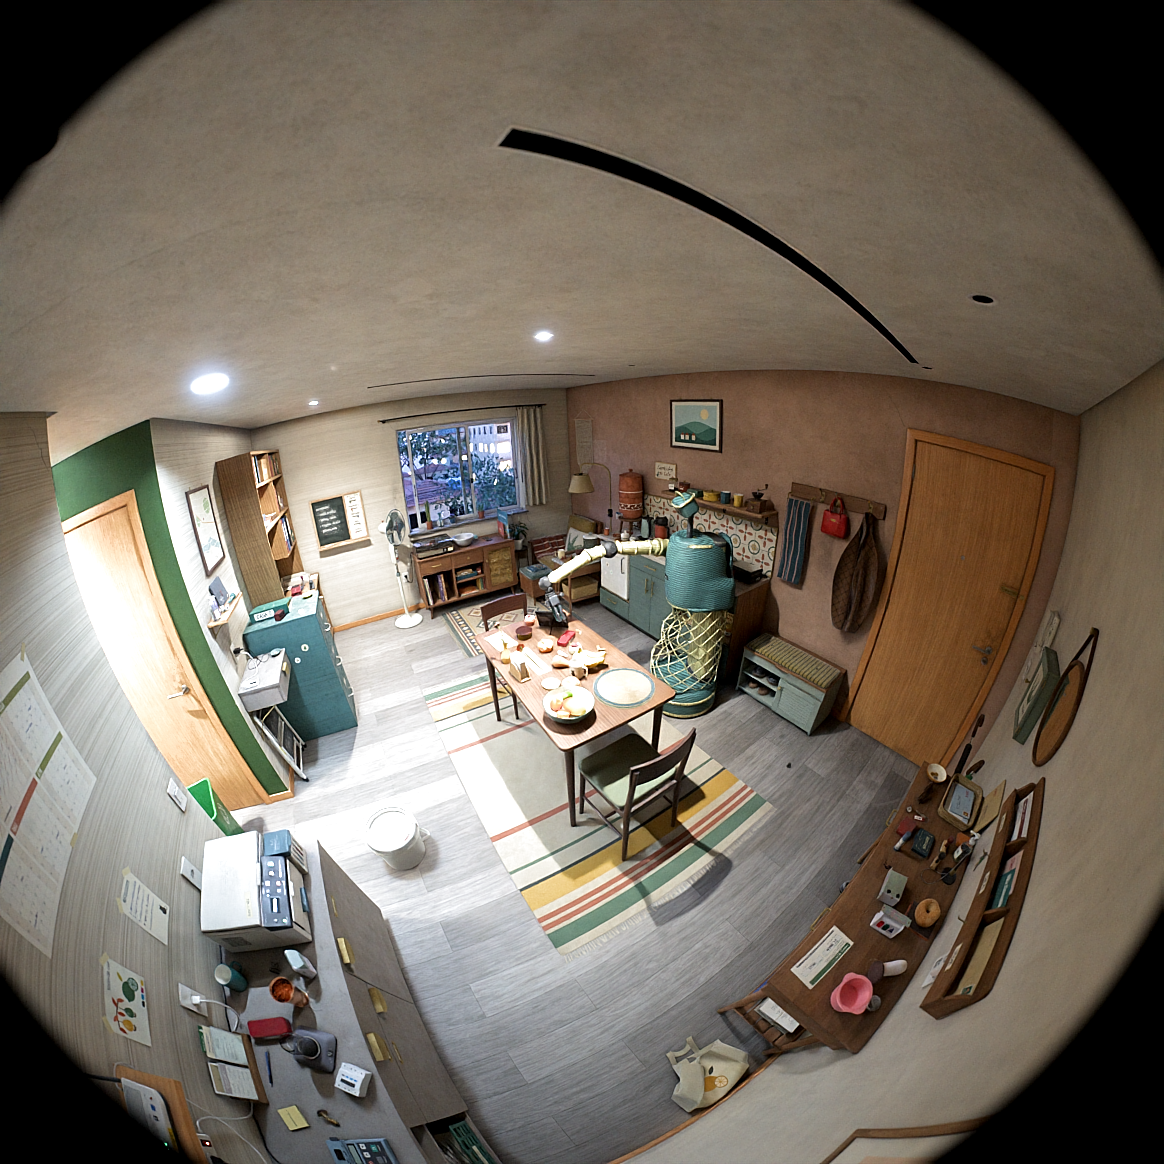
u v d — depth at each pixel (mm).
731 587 2447
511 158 320
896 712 2060
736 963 1149
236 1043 283
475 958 1285
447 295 896
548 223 536
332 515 3820
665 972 1180
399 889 1604
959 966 243
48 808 230
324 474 3636
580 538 4723
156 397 851
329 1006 559
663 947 1303
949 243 261
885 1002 404
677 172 346
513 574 4752
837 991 487
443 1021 959
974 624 1492
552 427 4812
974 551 1435
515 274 801
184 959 404
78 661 531
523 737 2721
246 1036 335
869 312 759
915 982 395
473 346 1668
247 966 578
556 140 282
